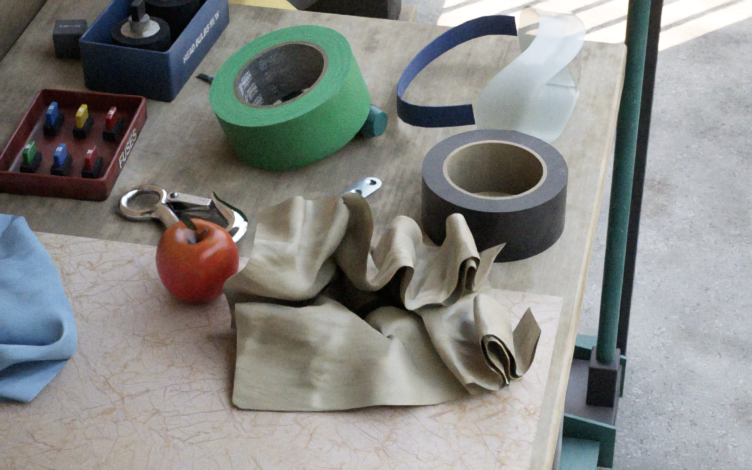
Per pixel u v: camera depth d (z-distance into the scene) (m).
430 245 1.318
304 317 1.175
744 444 2.443
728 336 2.636
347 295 1.247
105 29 1.512
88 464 1.118
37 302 1.204
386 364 1.165
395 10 2.171
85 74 1.482
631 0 1.985
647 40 2.218
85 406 1.163
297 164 1.378
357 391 1.162
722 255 2.802
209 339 1.221
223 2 1.561
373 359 1.166
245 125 1.356
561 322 1.245
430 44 1.520
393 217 1.347
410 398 1.161
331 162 1.408
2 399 1.165
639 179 2.351
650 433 2.459
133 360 1.202
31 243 1.283
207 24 1.529
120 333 1.225
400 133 1.444
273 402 1.163
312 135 1.361
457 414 1.161
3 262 1.260
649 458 2.418
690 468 2.403
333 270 1.228
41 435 1.140
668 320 2.666
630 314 2.549
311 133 1.360
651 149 3.052
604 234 2.845
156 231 1.328
